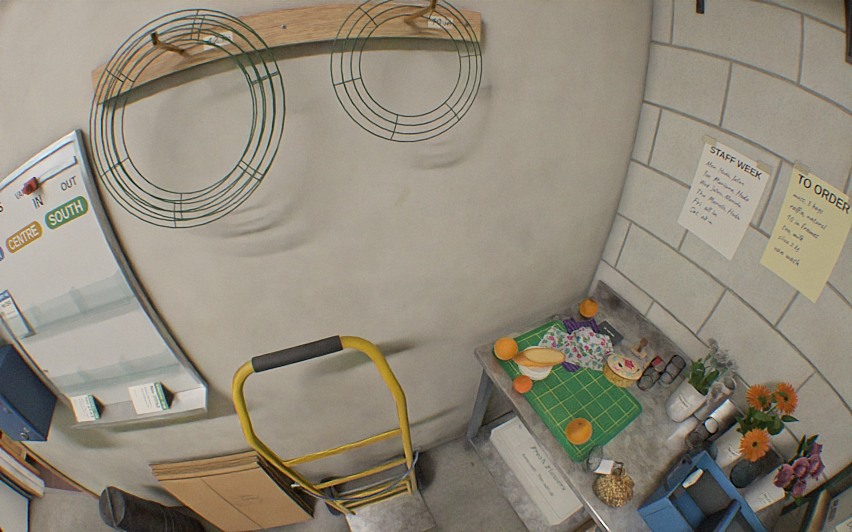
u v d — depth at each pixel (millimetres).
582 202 842
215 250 470
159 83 281
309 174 485
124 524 401
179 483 666
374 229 601
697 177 639
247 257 508
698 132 594
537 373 813
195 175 388
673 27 520
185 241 431
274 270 549
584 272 1068
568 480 583
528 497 1027
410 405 1045
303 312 631
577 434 627
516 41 493
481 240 744
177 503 857
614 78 638
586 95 634
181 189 386
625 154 819
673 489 405
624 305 992
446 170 598
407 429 715
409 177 573
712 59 463
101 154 273
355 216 568
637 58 628
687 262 734
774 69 310
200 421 658
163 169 353
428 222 649
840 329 259
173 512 709
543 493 953
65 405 375
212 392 627
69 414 391
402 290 721
